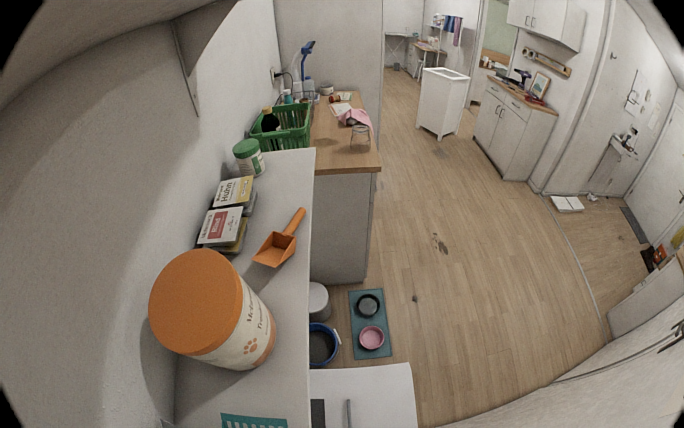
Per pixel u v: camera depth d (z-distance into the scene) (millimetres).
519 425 489
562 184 1821
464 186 2026
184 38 274
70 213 133
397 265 1549
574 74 1045
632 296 827
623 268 1317
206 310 213
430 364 1140
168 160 333
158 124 290
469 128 2774
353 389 763
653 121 854
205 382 283
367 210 957
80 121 127
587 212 1826
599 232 1639
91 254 166
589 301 1207
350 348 1225
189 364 299
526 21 1081
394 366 831
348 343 1244
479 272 1484
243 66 624
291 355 324
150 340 249
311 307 1157
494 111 1981
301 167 600
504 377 1022
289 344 335
